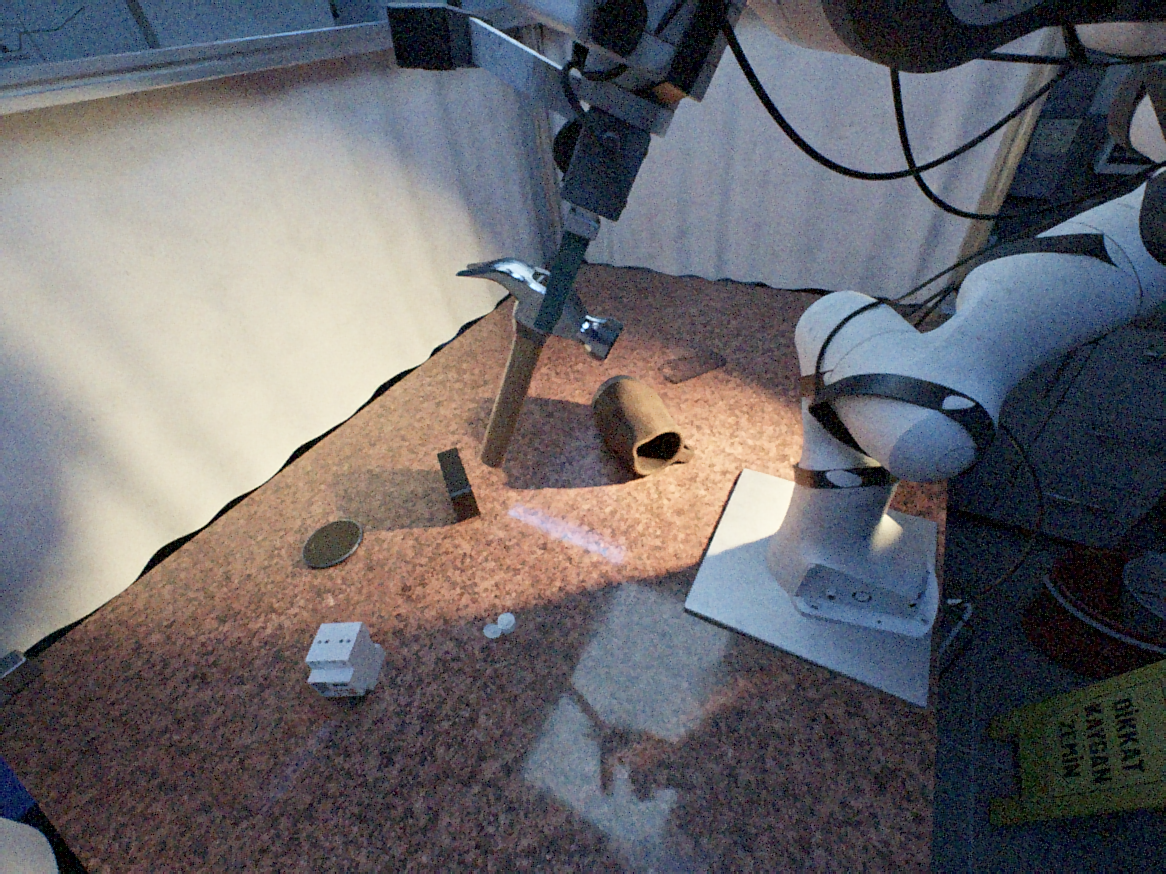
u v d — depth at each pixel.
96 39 0.973
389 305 1.172
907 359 0.459
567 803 0.559
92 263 0.709
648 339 1.282
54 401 0.716
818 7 0.254
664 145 1.343
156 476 0.846
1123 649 1.279
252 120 0.852
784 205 1.293
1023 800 1.129
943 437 0.423
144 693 0.699
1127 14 0.237
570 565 0.793
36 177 0.644
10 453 0.694
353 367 1.138
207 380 0.876
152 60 0.673
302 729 0.644
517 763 0.593
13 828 0.552
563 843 0.533
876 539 0.632
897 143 1.111
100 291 0.724
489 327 1.406
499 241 1.462
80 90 0.623
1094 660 1.349
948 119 1.050
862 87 1.092
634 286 1.517
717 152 1.291
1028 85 0.927
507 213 1.443
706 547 0.796
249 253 0.885
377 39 0.942
